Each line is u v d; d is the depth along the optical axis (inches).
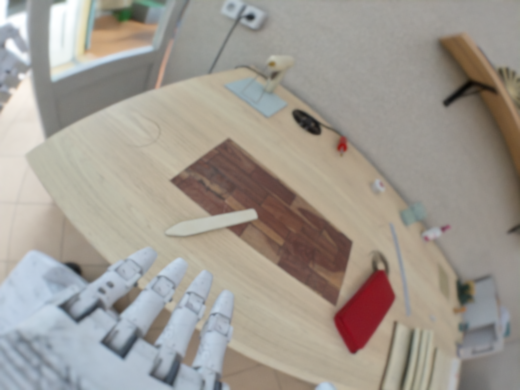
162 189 11.26
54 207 28.43
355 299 13.02
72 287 2.29
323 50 21.62
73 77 18.15
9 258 19.28
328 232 16.22
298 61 24.04
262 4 19.77
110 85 26.45
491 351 23.51
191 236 10.82
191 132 14.43
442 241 30.14
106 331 2.08
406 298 17.65
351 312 12.03
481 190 21.18
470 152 19.55
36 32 8.30
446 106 18.14
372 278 15.10
